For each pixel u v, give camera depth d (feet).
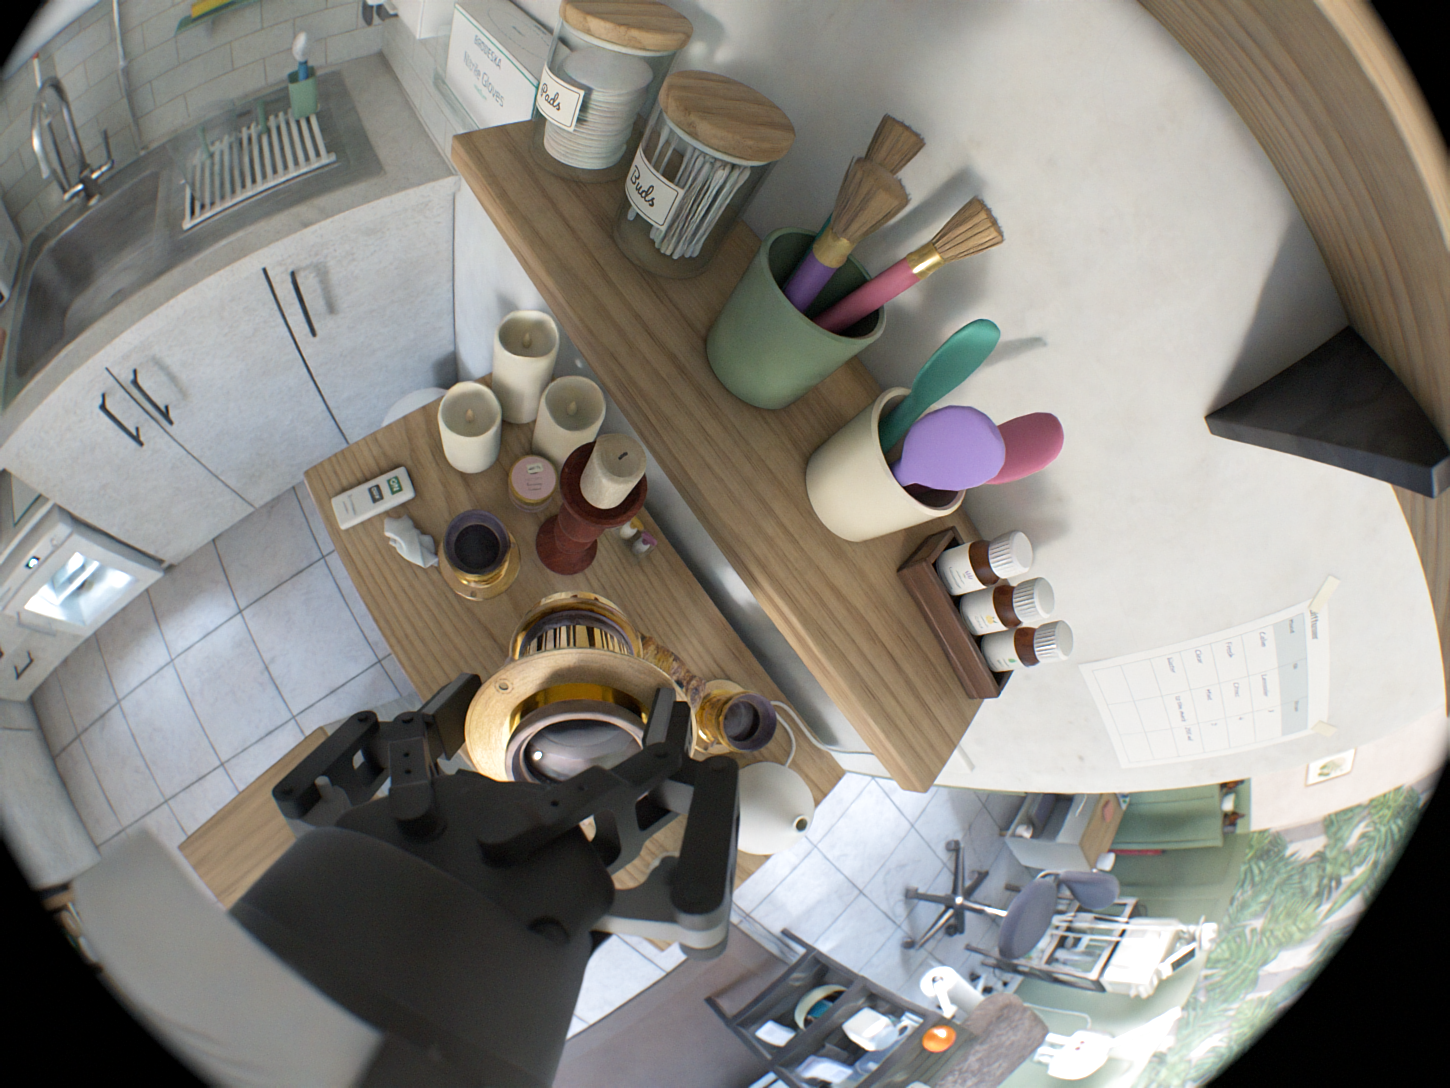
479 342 3.169
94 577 1.870
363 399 3.337
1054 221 0.639
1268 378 0.429
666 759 0.431
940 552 0.859
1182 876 3.289
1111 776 0.946
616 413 2.108
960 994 2.550
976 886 4.282
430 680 1.503
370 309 2.642
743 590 2.026
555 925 0.234
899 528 0.782
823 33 0.733
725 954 3.389
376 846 0.198
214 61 1.334
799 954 3.609
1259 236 0.358
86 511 1.371
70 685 1.456
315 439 3.216
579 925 0.237
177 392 1.722
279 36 1.614
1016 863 5.019
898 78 0.695
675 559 2.076
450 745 0.502
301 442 3.093
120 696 1.904
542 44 1.137
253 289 1.774
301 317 2.216
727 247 1.061
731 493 0.821
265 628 3.099
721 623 2.043
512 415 1.948
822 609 0.804
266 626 3.111
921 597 0.869
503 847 0.280
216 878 0.730
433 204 2.325
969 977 3.858
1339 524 0.340
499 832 0.290
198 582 2.876
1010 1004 1.870
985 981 3.901
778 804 1.434
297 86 1.636
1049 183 0.612
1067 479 0.828
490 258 2.390
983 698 0.820
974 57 0.576
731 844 0.318
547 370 1.745
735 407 0.892
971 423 0.534
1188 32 0.245
